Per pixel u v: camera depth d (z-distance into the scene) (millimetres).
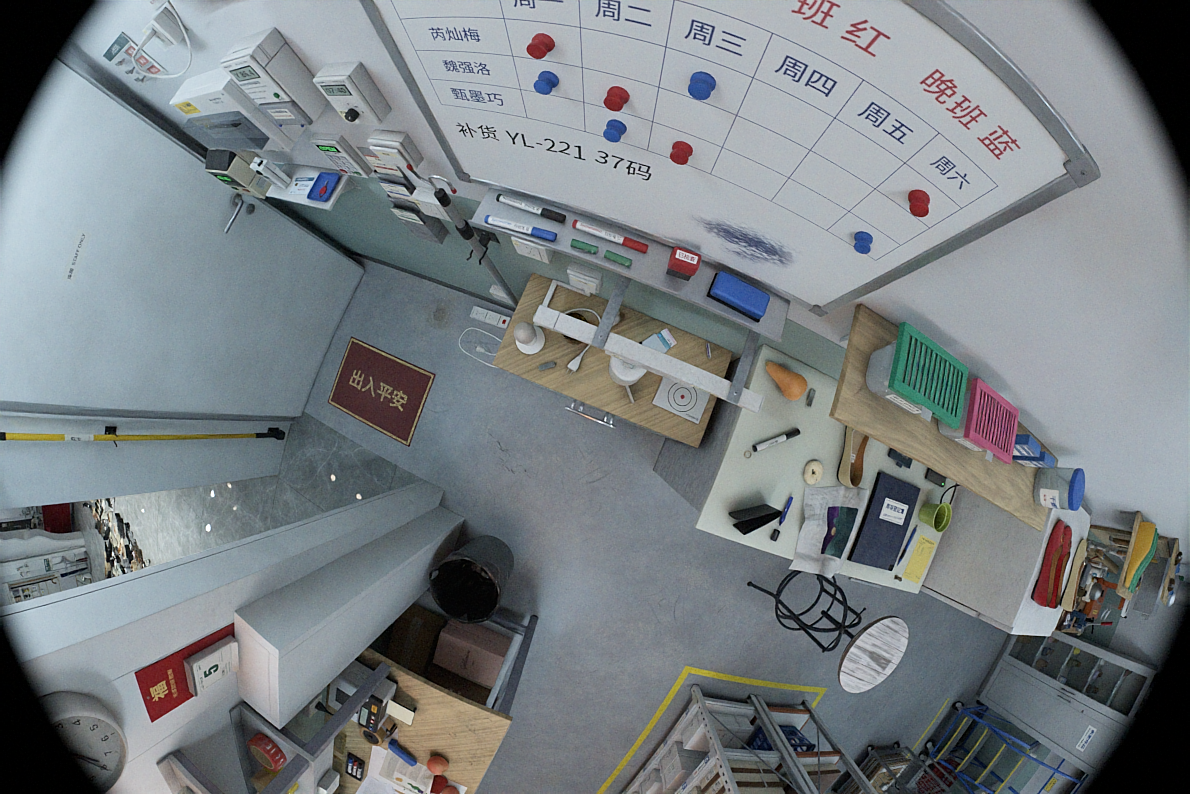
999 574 617
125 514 1839
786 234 457
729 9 187
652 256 641
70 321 386
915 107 181
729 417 1027
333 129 561
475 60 326
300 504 1831
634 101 337
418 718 980
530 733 1721
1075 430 368
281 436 1726
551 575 1792
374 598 974
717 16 198
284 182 746
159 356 821
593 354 1114
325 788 509
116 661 173
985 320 363
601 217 625
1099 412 273
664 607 1771
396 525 1362
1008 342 360
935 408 418
